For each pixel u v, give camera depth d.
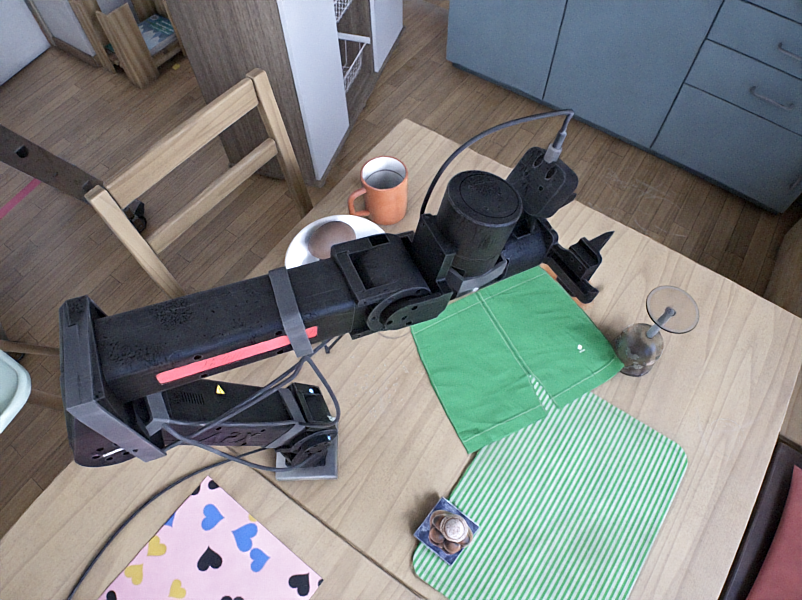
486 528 0.673
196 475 0.713
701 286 0.855
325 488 0.704
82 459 0.373
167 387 0.376
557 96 2.010
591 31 1.724
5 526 1.352
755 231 1.831
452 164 0.993
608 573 0.642
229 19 1.363
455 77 2.252
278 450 0.591
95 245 1.830
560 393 0.761
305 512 0.689
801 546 0.866
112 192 0.839
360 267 0.424
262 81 0.971
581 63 1.839
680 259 0.882
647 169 1.980
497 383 0.774
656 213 1.872
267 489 0.704
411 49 2.355
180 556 0.659
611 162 1.998
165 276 1.011
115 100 2.224
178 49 2.327
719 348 0.799
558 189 0.416
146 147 2.070
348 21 1.980
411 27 2.443
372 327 0.434
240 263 1.782
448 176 0.978
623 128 1.937
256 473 0.715
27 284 1.752
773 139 1.608
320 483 0.708
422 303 0.421
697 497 0.689
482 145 2.044
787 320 0.821
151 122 2.144
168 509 0.690
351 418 0.753
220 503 0.693
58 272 1.775
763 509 0.947
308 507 0.692
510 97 2.185
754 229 1.836
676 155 1.882
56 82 2.308
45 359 1.609
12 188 1.980
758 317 0.825
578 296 0.478
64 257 1.806
